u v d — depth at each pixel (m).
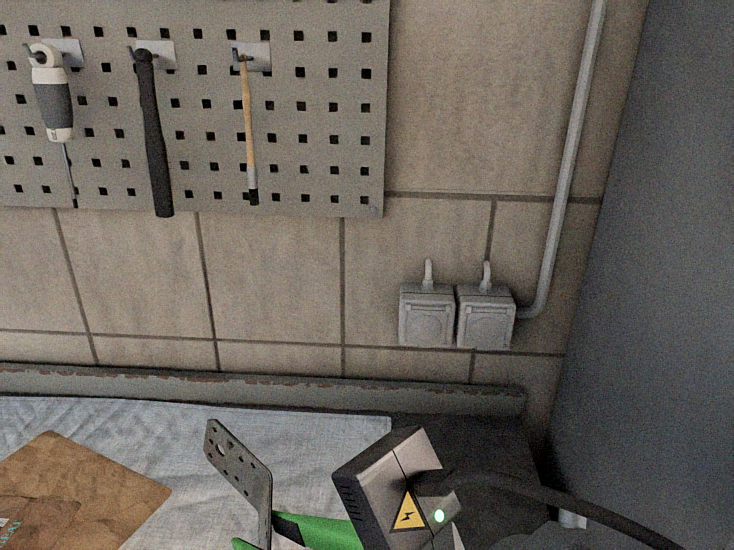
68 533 0.622
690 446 0.447
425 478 0.219
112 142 0.650
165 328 0.805
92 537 0.617
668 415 0.484
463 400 0.795
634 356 0.554
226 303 0.776
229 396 0.817
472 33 0.592
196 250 0.738
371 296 0.757
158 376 0.808
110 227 0.729
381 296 0.756
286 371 0.830
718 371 0.414
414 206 0.689
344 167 0.648
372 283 0.747
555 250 0.687
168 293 0.775
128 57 0.602
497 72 0.609
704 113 0.446
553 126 0.634
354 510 0.218
